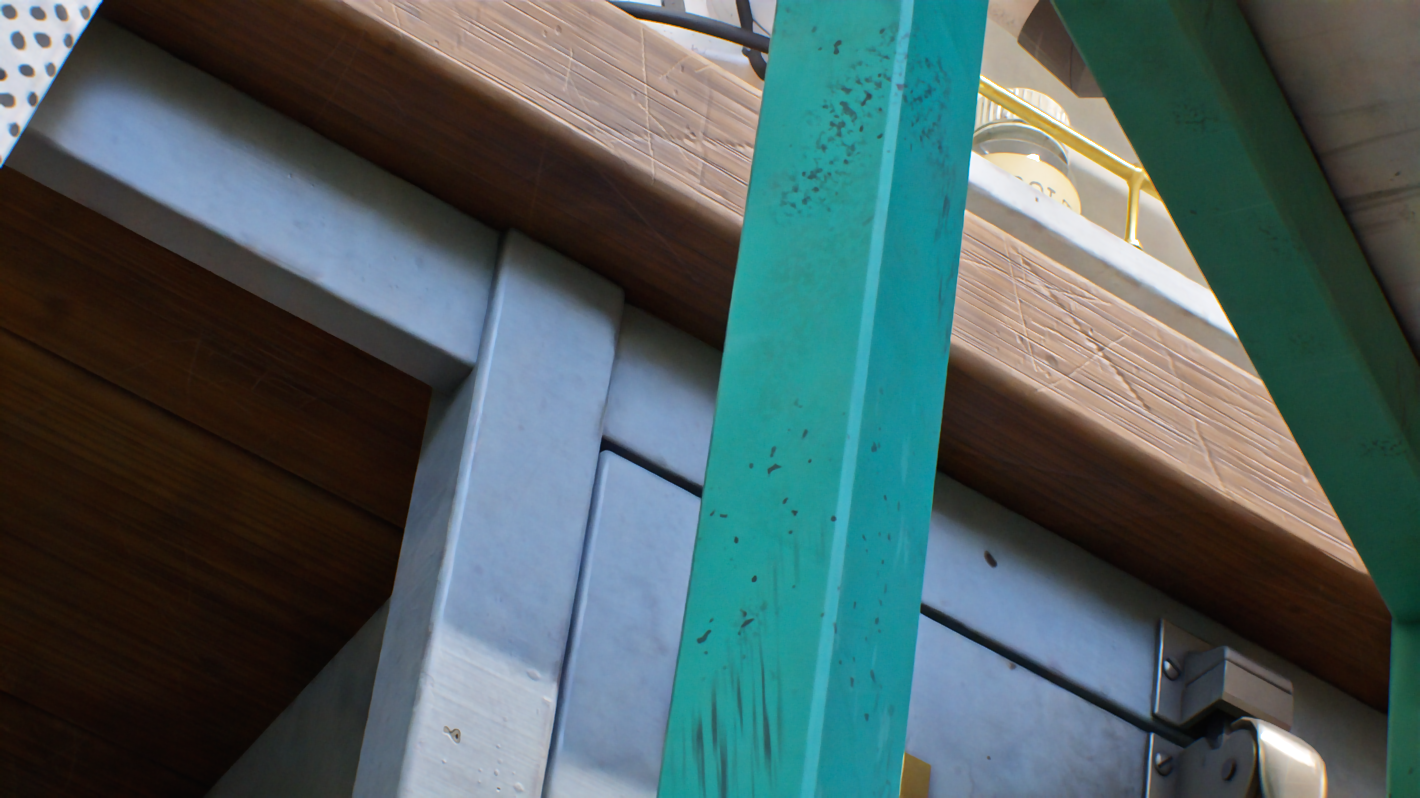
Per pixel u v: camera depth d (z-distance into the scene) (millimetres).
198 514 1064
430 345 896
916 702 936
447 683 853
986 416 949
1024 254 957
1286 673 1014
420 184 912
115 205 872
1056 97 1866
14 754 1214
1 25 789
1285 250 794
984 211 1580
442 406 915
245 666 1134
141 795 1221
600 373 914
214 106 886
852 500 557
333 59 877
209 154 880
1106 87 761
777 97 611
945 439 961
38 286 982
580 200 905
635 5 1250
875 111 595
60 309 989
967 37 626
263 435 1022
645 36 912
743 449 573
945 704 941
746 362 582
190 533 1074
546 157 893
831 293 579
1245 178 777
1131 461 953
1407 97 792
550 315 912
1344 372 826
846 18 611
